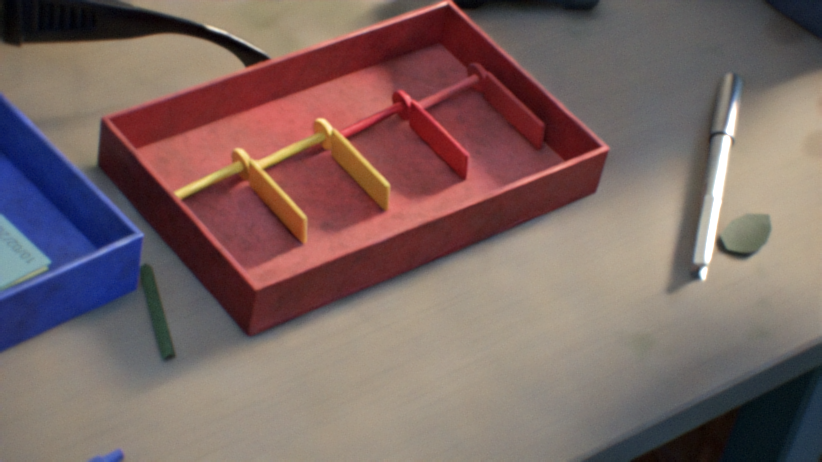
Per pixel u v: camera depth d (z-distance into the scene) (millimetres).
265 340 1016
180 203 1028
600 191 1128
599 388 1028
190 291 1030
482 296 1059
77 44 1144
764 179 1156
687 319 1071
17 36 1115
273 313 1014
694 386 1039
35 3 1100
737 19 1253
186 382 990
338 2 1205
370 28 1144
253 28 1177
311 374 1005
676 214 1125
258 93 1120
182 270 1039
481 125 1144
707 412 1048
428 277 1063
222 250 1010
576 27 1223
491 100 1153
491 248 1084
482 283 1066
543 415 1010
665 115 1181
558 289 1071
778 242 1122
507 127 1146
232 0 1191
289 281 1006
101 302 1012
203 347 1006
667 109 1184
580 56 1205
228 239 1053
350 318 1035
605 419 1015
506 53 1147
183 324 1015
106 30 1106
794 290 1098
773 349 1065
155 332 1008
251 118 1119
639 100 1186
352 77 1155
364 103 1141
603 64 1204
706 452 1715
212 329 1015
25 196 1052
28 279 1014
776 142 1179
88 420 965
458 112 1148
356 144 1117
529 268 1079
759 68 1223
